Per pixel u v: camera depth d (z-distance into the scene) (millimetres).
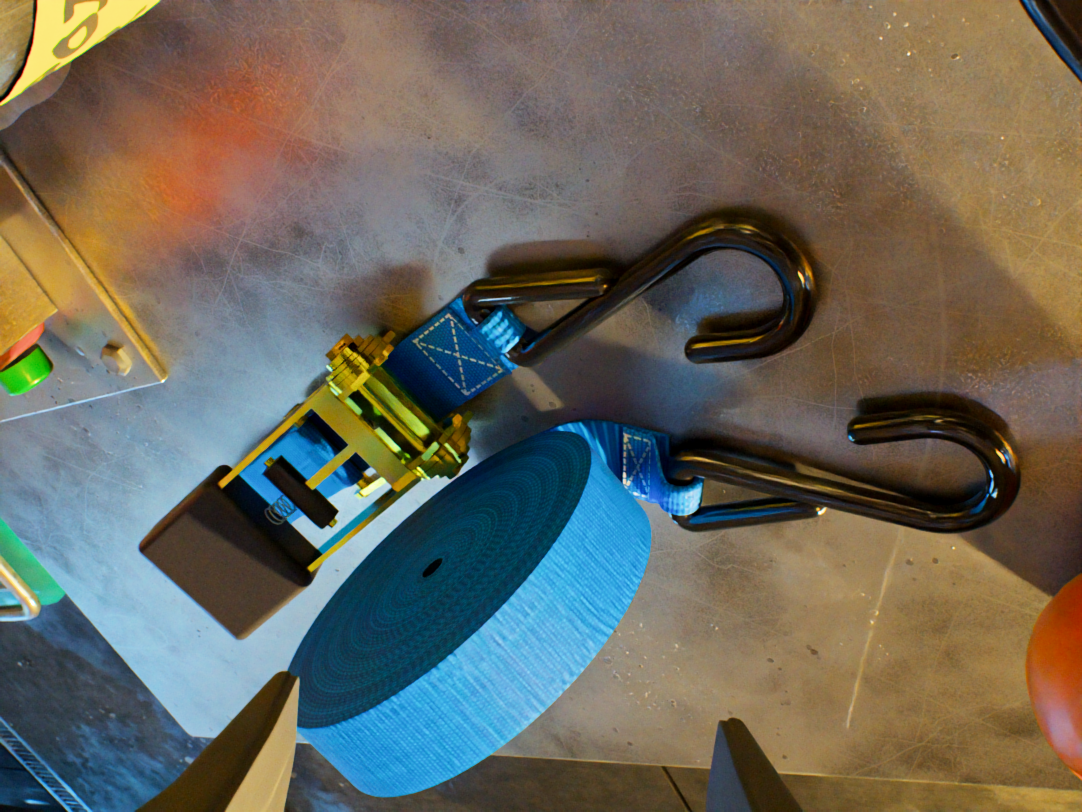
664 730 389
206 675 514
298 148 295
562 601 253
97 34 214
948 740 331
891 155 229
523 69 252
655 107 245
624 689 383
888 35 215
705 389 287
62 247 357
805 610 322
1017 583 284
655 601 348
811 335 264
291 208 309
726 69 233
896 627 311
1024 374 247
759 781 126
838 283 252
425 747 253
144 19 290
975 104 216
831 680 336
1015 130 216
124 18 220
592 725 405
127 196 335
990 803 1681
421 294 309
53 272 367
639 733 396
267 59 281
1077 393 245
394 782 262
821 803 1860
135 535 461
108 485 445
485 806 2365
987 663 305
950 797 1712
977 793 1680
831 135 232
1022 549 277
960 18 208
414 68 264
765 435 289
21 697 3120
